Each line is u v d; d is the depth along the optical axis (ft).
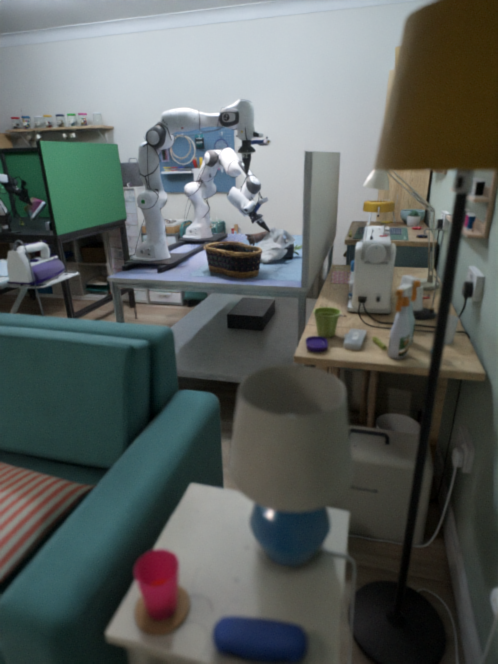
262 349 8.780
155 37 12.451
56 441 4.368
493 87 2.138
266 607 2.641
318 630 2.505
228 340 9.258
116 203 12.388
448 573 4.844
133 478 3.500
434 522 5.518
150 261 8.258
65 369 4.218
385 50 11.109
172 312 13.378
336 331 5.094
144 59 12.750
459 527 4.812
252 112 7.183
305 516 2.730
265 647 2.308
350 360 4.374
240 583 2.794
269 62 11.910
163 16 12.025
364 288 5.499
